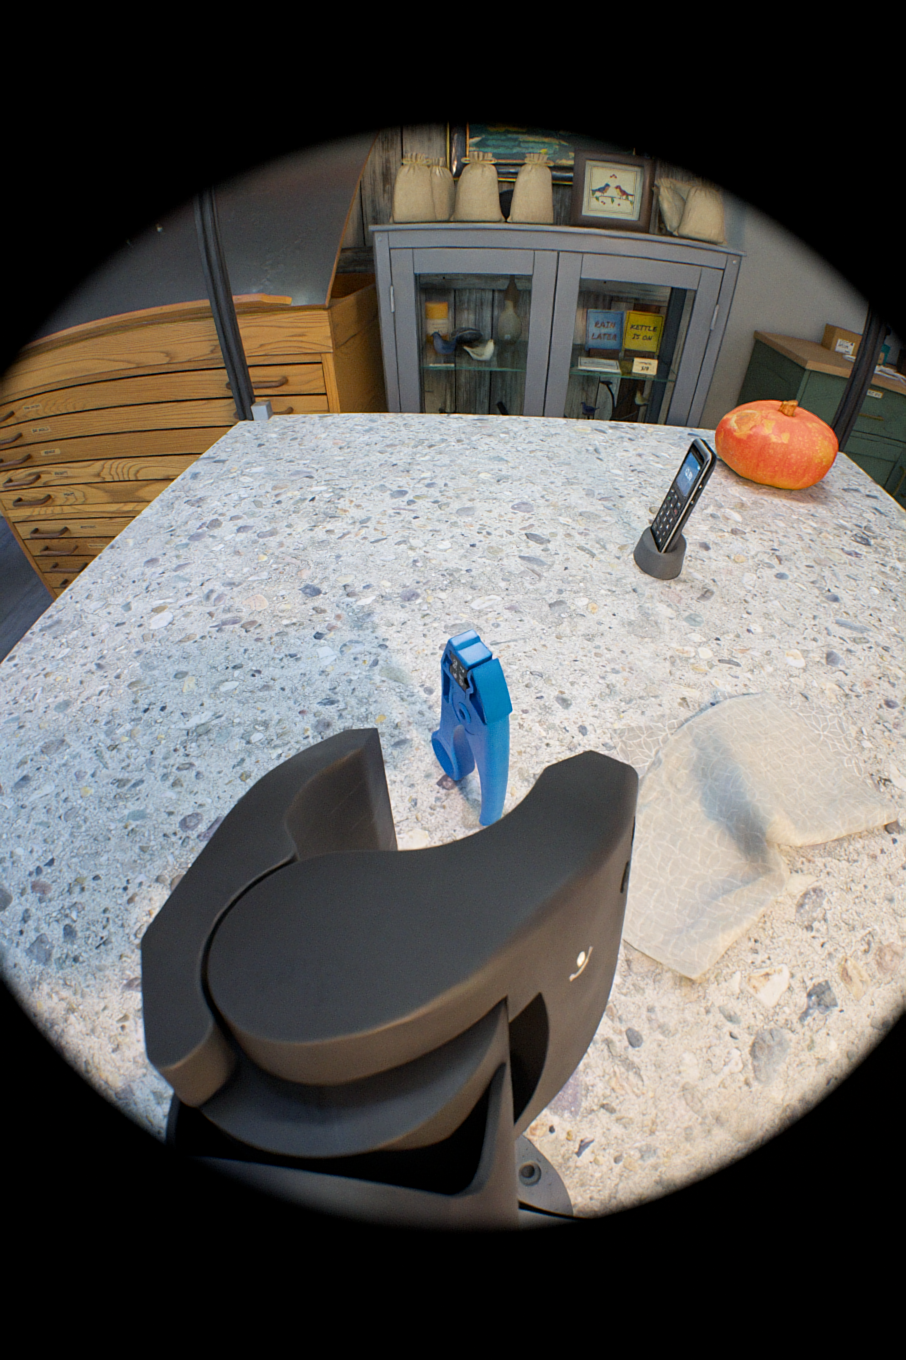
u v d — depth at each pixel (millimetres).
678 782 340
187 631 452
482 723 244
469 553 543
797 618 470
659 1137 201
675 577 512
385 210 1402
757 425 624
